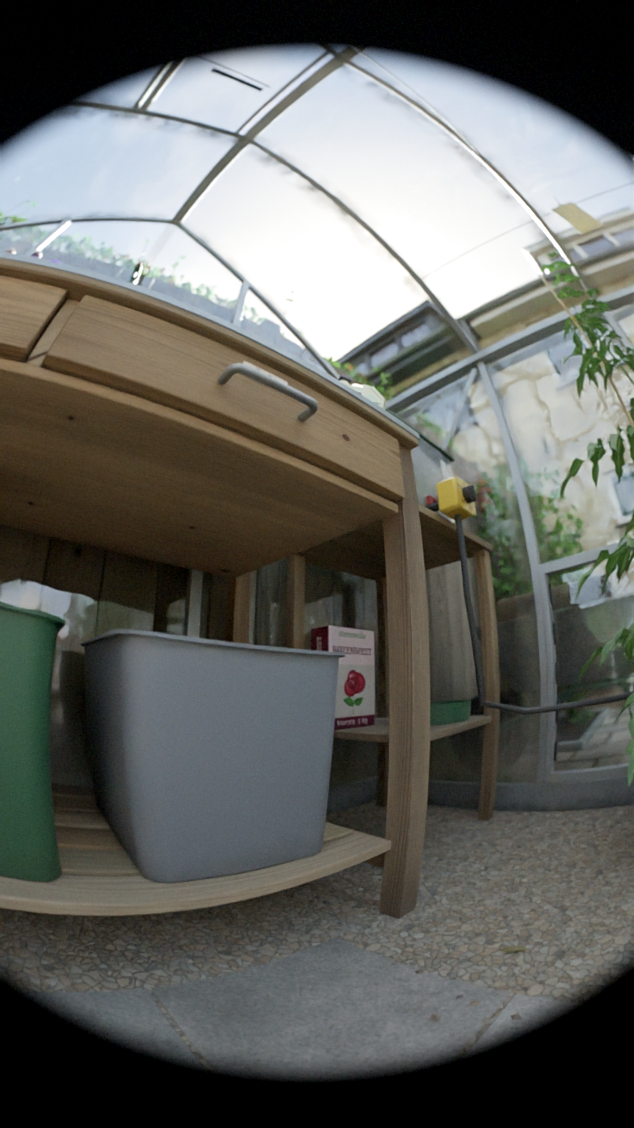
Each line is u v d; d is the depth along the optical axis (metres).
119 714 0.355
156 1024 0.115
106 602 0.850
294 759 0.444
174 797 0.338
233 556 0.820
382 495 0.598
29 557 0.737
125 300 0.342
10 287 0.240
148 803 0.320
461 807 0.957
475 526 2.261
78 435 0.392
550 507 1.954
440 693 1.630
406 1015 0.153
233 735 0.401
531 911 0.313
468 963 0.233
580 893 0.301
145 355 0.356
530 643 1.107
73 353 0.298
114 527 0.663
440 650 1.696
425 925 0.363
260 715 0.429
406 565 0.583
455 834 0.751
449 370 1.332
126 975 0.190
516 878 0.443
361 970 0.262
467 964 0.231
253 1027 0.141
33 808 0.236
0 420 0.331
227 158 0.870
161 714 0.355
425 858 0.640
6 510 0.562
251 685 0.430
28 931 0.192
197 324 0.401
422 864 0.611
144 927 0.322
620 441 0.604
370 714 0.951
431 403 1.506
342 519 0.642
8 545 0.703
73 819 0.412
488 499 2.190
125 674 0.355
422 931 0.347
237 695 0.416
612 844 0.409
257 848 0.379
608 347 0.516
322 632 0.939
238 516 0.631
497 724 0.901
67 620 0.773
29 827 0.223
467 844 0.674
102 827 0.422
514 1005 0.118
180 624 0.966
